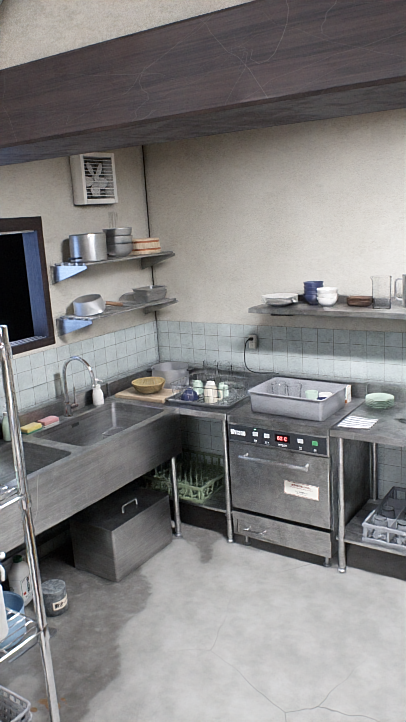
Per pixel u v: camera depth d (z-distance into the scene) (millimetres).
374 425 3173
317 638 2843
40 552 3673
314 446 3237
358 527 3399
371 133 3337
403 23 394
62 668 2751
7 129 606
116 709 2500
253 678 2623
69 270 3500
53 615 3117
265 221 3790
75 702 2549
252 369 4062
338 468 3219
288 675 2627
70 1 538
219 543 3723
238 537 3778
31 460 3267
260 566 3454
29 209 3431
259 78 455
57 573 3508
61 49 555
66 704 2541
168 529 3730
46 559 3662
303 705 2461
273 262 3819
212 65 473
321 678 2598
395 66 402
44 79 567
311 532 3362
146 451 3447
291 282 3782
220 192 3916
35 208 3465
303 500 3345
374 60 409
